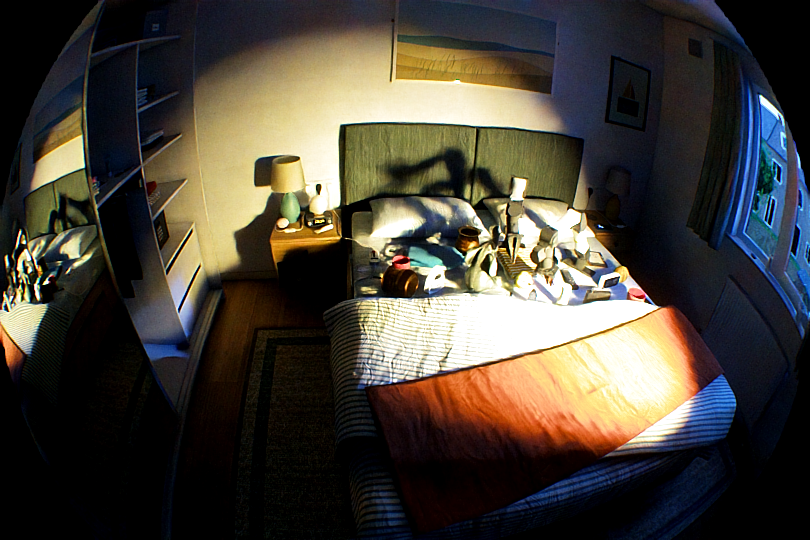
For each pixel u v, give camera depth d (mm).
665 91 2313
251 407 1866
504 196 2667
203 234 2324
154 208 1740
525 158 2529
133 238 1649
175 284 1948
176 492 1331
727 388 1155
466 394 1253
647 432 1057
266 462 1598
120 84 1196
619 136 2574
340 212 2594
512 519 936
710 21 1137
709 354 1339
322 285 2514
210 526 1229
